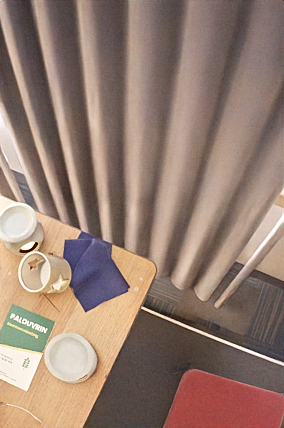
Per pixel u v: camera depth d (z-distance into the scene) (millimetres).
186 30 778
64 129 1268
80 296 1138
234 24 717
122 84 1035
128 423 1645
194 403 1257
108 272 1155
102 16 807
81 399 1016
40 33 941
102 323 1108
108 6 786
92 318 1113
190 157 1140
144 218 1634
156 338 1814
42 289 1028
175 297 2204
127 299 1139
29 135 1477
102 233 2042
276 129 924
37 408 1000
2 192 2063
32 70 1089
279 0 600
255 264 1520
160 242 1753
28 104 1226
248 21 700
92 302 1130
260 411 1240
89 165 1487
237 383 1293
